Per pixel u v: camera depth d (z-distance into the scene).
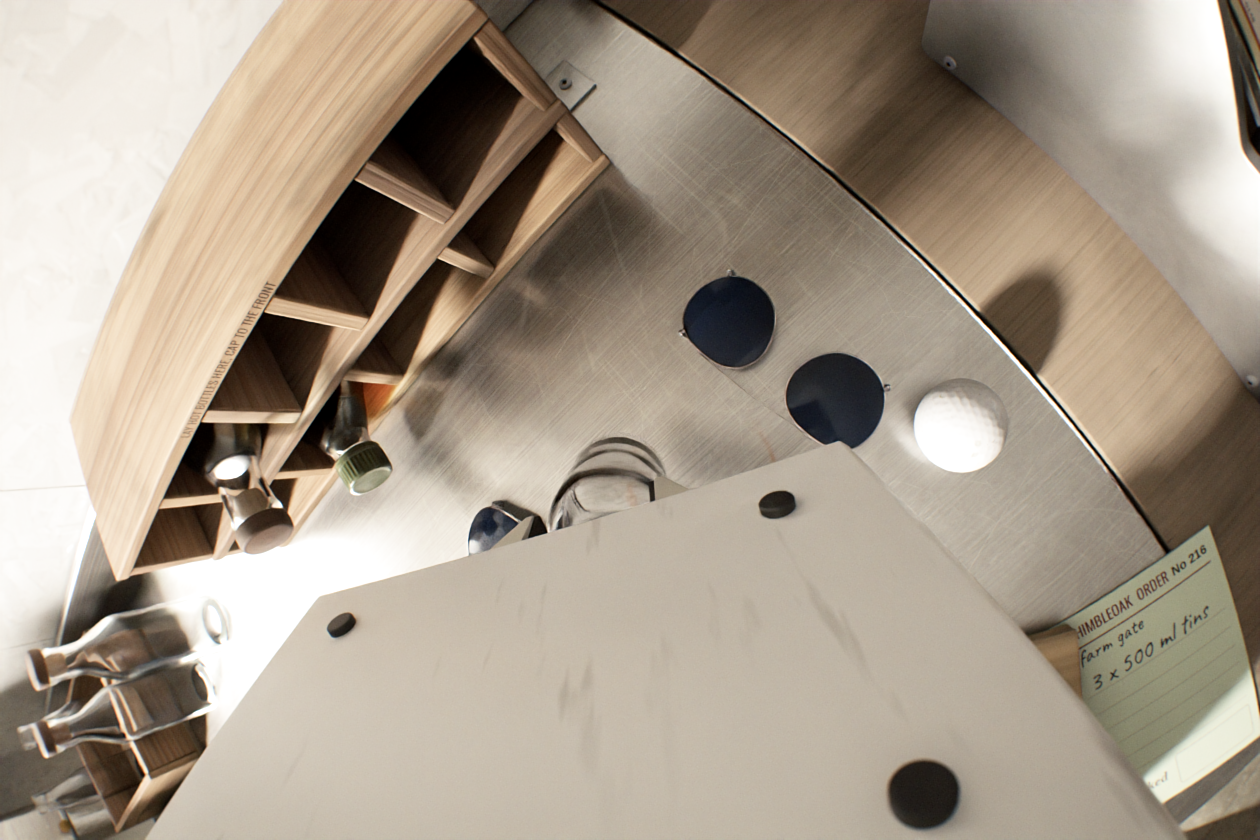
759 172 0.274
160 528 0.302
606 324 0.303
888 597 0.059
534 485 0.317
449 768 0.056
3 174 0.174
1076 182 0.216
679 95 0.289
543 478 0.315
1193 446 0.195
